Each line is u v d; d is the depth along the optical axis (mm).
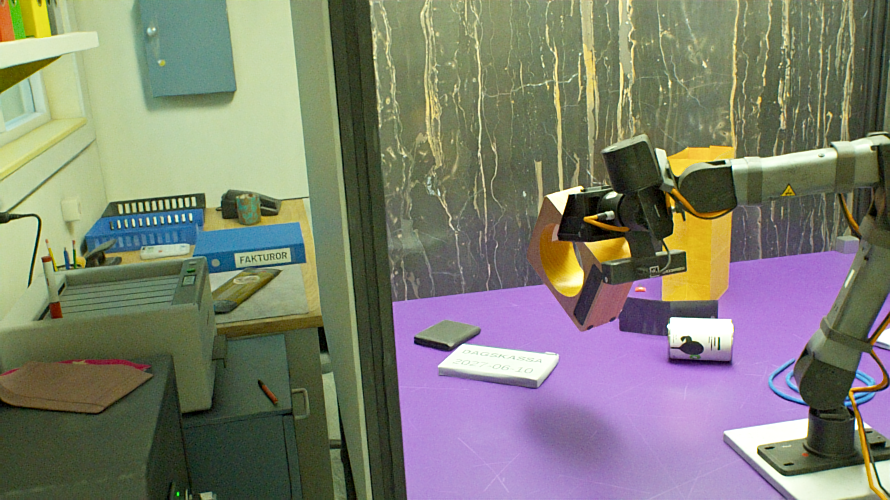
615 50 1984
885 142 1084
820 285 1986
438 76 1924
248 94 3364
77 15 3171
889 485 1166
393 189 1972
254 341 2076
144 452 1235
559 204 1365
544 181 2035
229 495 1742
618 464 1287
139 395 1423
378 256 923
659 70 2017
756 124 2099
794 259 2182
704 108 2063
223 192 3442
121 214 3057
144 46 3244
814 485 1177
